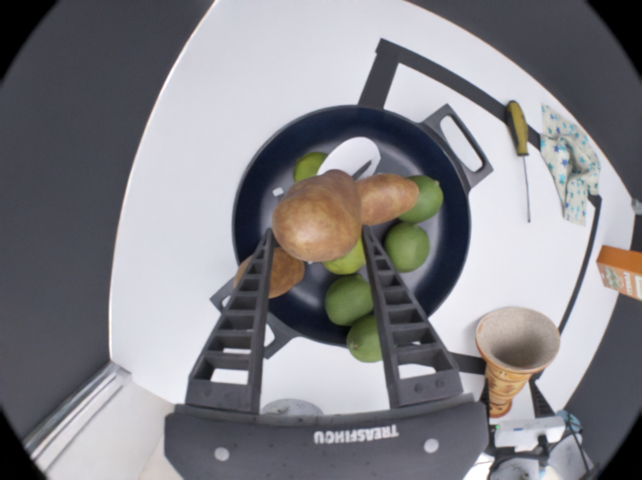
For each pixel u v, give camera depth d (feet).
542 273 1.303
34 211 0.543
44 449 0.399
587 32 0.438
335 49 1.094
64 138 0.591
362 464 0.229
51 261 0.694
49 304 0.699
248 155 1.164
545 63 0.903
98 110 0.715
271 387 1.339
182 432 0.248
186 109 1.114
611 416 0.866
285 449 0.244
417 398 0.299
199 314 1.266
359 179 1.051
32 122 0.395
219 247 1.220
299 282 1.233
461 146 1.182
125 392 1.854
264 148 1.011
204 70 1.084
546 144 1.121
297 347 1.305
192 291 1.248
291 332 1.118
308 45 1.086
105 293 1.177
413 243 1.006
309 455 0.239
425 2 0.982
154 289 1.241
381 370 1.342
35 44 0.226
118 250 1.203
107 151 0.890
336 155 0.906
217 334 0.377
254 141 1.155
